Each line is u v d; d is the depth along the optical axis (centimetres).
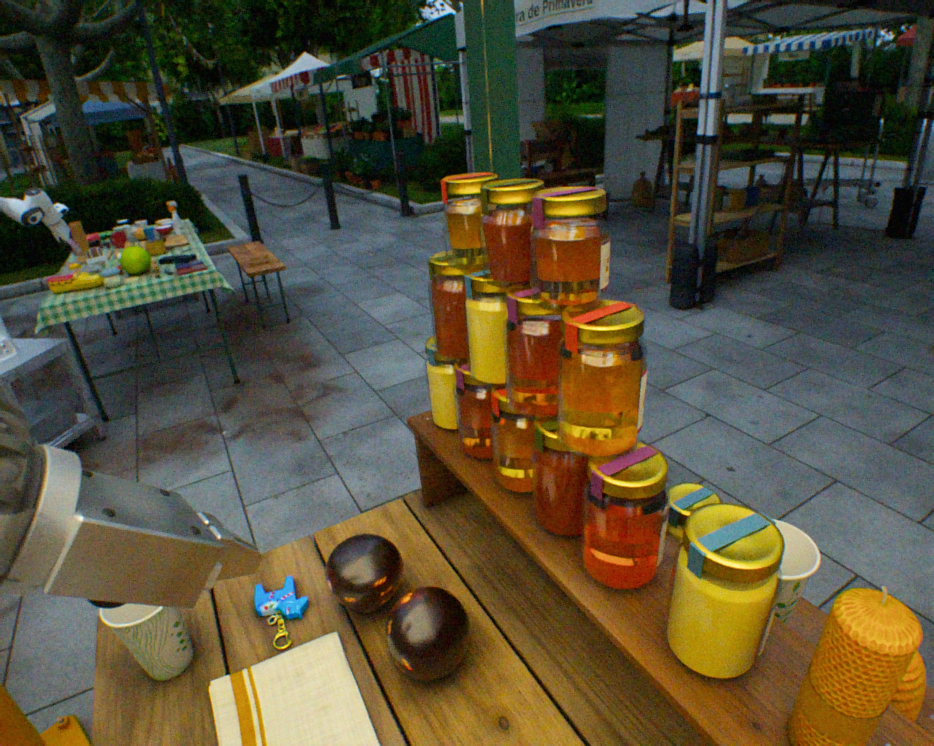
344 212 819.9
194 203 679.5
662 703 54.6
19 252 602.6
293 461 245.3
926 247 457.5
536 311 49.3
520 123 600.1
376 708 56.8
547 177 553.7
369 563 64.0
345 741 53.2
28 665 157.0
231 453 255.0
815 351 298.9
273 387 313.2
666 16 640.8
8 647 163.2
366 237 649.2
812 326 328.6
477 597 69.2
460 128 2528.5
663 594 49.1
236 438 266.6
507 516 60.2
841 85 470.0
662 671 42.4
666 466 46.1
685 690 40.8
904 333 310.1
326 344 364.0
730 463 218.4
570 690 56.9
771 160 378.4
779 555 36.4
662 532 47.3
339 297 451.8
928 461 207.0
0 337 232.5
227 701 57.4
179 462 251.4
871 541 174.5
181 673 61.9
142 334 413.1
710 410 254.6
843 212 592.2
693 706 39.6
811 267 428.9
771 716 38.2
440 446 73.4
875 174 807.0
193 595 28.5
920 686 41.7
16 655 160.3
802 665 41.4
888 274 402.2
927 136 450.2
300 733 54.2
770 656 42.5
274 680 59.7
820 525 183.4
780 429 236.1
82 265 315.4
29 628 169.6
